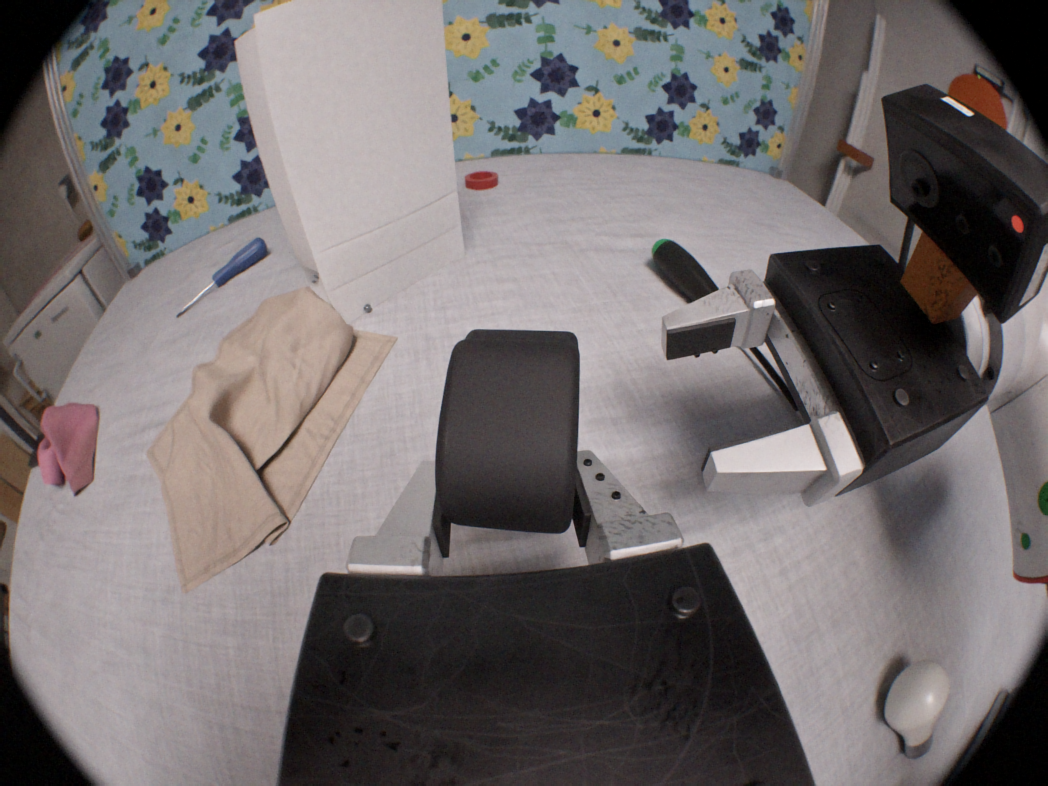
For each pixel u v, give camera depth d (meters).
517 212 0.443
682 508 0.209
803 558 0.179
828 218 0.567
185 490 0.201
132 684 0.092
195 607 0.152
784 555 0.183
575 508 0.107
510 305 0.324
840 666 0.125
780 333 0.112
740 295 0.118
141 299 0.397
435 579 0.065
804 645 0.142
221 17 0.204
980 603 0.095
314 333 0.263
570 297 0.331
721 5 0.349
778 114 0.563
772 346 0.129
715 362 0.284
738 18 0.369
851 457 0.072
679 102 0.550
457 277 0.352
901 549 0.164
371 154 0.220
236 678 0.129
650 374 0.275
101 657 0.091
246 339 0.303
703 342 0.125
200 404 0.205
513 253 0.378
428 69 0.202
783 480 0.086
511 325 0.308
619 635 0.053
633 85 0.516
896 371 0.071
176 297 0.379
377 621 0.056
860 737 0.082
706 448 0.235
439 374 0.275
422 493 0.102
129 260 0.448
